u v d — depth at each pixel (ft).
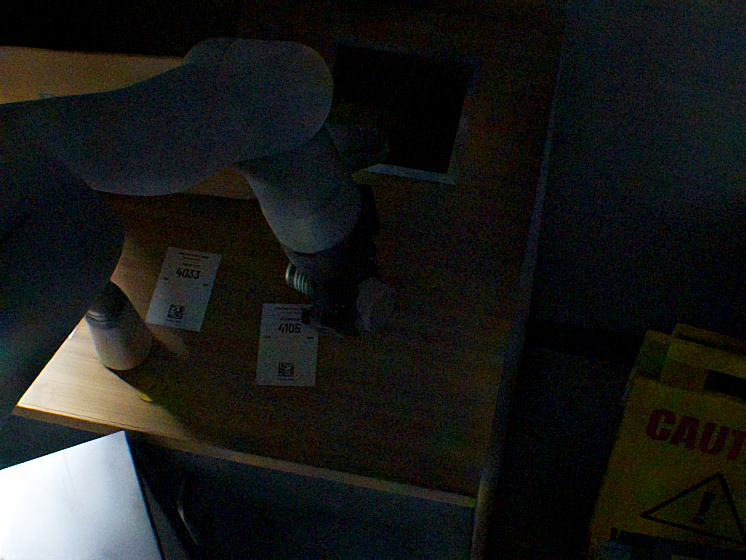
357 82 5.431
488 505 5.725
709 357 5.067
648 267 6.302
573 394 7.179
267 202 3.207
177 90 2.484
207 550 5.351
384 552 4.803
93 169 2.338
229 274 4.398
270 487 4.420
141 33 4.435
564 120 5.428
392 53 4.818
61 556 3.894
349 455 4.070
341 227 3.328
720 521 5.769
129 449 4.056
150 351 4.274
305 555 5.077
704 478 5.593
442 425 4.103
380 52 4.828
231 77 2.658
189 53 2.908
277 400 4.171
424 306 4.306
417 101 5.456
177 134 2.431
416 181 4.539
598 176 5.728
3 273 1.891
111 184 2.409
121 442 4.065
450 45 4.817
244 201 4.533
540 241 6.318
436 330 4.262
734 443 5.369
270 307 4.330
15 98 4.154
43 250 1.898
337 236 3.345
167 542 4.784
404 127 5.503
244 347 4.265
